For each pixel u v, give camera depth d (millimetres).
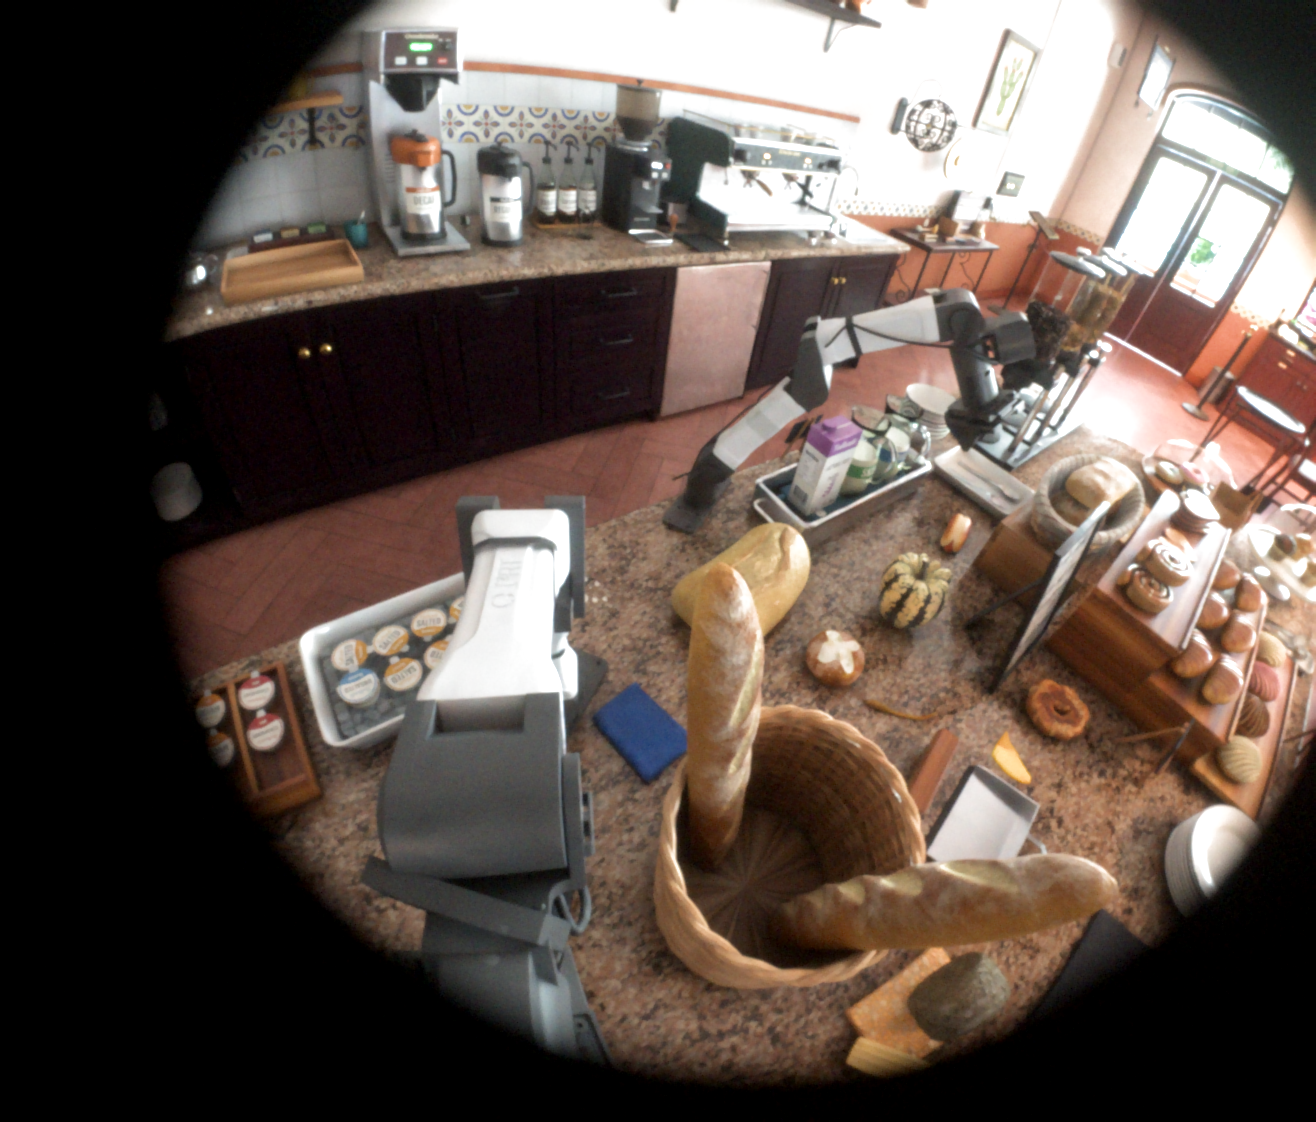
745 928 564
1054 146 5051
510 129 2098
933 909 299
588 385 2409
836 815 588
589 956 516
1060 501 1052
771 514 1076
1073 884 232
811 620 939
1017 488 1373
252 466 1624
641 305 2331
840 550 1089
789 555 892
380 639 683
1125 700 899
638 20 2137
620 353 2415
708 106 2603
